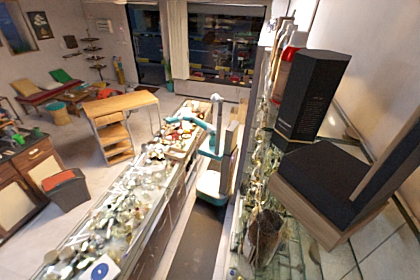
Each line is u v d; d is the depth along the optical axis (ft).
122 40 18.697
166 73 18.251
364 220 0.902
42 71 15.493
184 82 17.639
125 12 17.179
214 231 7.911
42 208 8.471
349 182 0.912
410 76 1.292
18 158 7.023
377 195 0.740
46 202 8.599
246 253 1.915
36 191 7.859
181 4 13.652
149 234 5.574
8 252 7.028
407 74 1.321
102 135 10.406
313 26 4.063
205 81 17.045
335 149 1.117
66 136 12.796
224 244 7.516
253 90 5.711
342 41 2.470
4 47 12.966
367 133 1.630
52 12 15.482
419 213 1.062
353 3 2.359
